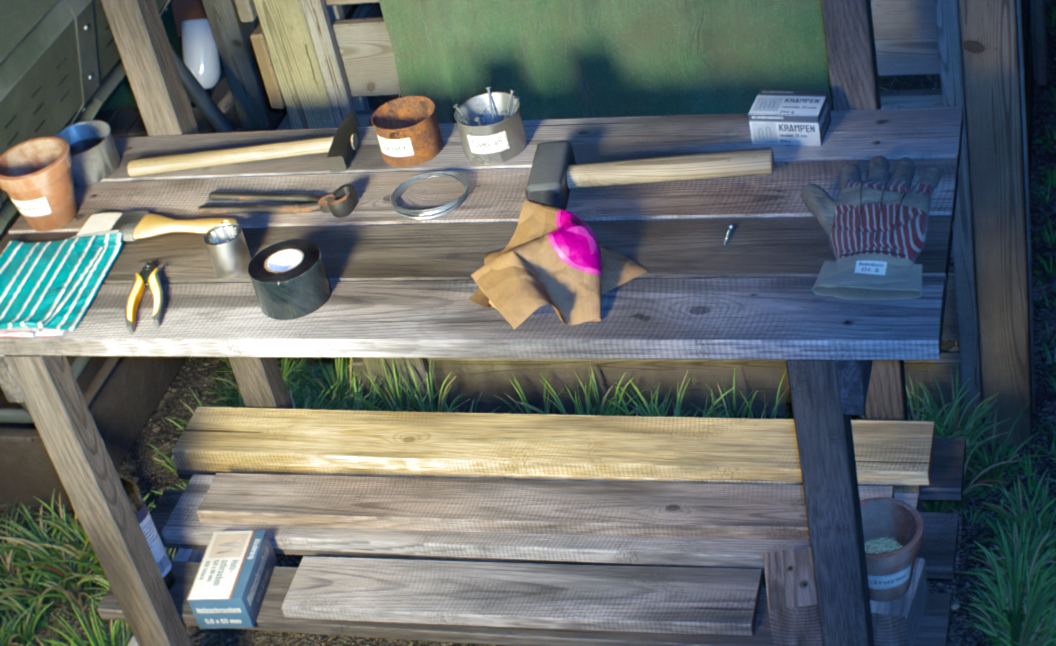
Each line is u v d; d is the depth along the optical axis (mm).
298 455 2484
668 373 2748
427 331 1870
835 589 1941
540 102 2465
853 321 1752
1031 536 2399
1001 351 2543
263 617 2299
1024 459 2582
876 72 2066
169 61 2297
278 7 2474
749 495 2250
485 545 2300
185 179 2227
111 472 2160
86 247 2115
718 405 2680
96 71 2773
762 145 2040
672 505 2261
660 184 2012
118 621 2468
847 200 1848
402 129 2114
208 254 2075
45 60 2588
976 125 2328
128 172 2250
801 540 2200
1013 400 2592
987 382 2583
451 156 2149
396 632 2242
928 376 2633
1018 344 2529
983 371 2573
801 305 1788
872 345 1725
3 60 2494
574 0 2356
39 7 2556
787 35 2322
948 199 1888
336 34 2508
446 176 2105
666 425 2389
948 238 1831
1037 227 3072
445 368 2851
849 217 1832
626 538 2263
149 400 3085
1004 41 2243
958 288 2495
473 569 2271
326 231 2065
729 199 1963
